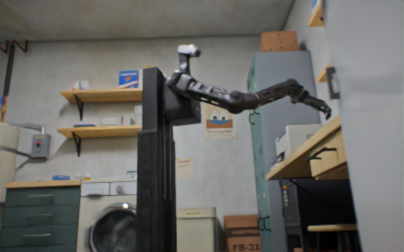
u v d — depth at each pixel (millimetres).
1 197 2776
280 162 1755
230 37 3636
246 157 3250
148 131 1658
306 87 2660
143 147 1643
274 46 2790
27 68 3492
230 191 3152
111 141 3276
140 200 1571
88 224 2493
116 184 2578
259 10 3240
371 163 502
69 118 3339
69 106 3376
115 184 2578
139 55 3556
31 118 3333
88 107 3376
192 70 3513
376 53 414
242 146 3281
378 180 473
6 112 3348
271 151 2503
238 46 3605
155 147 1627
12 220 2596
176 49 3583
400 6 321
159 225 1546
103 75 3482
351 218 1952
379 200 481
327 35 768
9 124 3191
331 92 704
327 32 763
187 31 3528
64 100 3394
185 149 3264
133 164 3213
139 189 1589
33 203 2636
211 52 3579
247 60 3557
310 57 2739
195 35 3607
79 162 3211
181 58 1858
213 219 2760
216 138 3301
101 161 3217
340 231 1410
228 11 3233
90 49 3568
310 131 2125
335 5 636
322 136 1054
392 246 442
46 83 3445
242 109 1522
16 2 2974
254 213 3096
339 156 962
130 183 2582
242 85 3472
